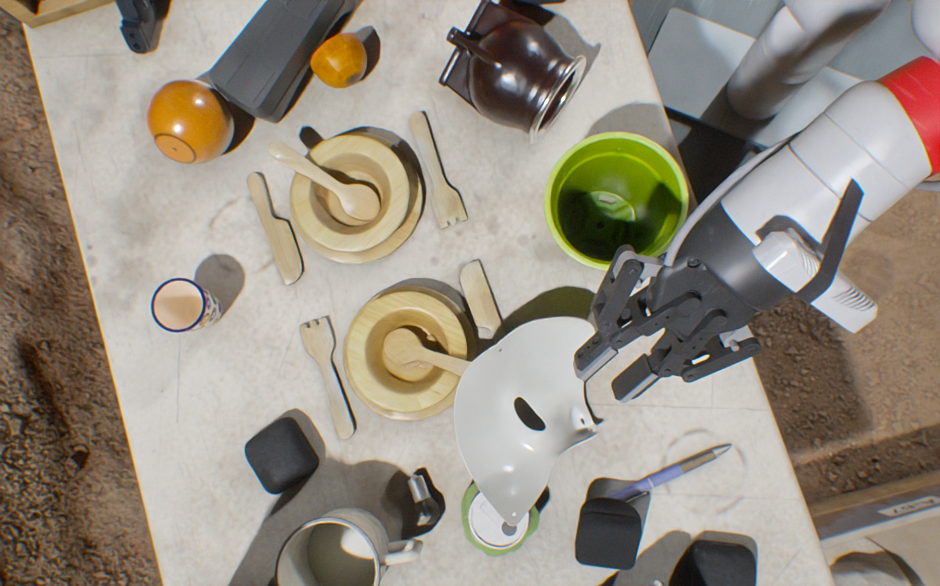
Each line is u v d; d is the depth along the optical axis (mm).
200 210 770
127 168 780
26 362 1212
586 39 762
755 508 704
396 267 751
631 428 719
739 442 711
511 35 672
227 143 739
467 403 661
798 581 696
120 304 765
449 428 730
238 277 760
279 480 698
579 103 756
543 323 672
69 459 1226
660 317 516
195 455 744
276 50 713
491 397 682
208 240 766
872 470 1407
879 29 1189
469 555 717
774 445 709
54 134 790
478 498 681
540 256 742
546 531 714
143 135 782
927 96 425
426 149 754
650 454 715
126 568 1252
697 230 501
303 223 726
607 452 718
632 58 757
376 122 768
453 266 747
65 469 1223
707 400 717
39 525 1163
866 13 854
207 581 731
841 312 446
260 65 711
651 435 717
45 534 1166
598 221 735
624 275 499
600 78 757
